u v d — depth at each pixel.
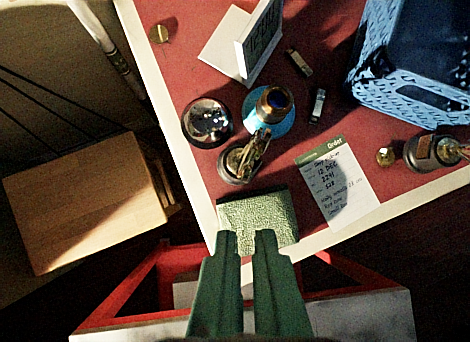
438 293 1.153
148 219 0.634
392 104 0.370
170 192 0.933
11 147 0.805
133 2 0.386
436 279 1.158
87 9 0.352
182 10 0.392
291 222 0.357
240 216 0.351
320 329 0.379
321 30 0.407
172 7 0.391
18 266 0.720
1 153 0.817
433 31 0.415
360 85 0.353
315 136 0.392
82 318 1.028
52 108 0.683
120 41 0.538
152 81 0.379
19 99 0.591
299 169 0.386
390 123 0.404
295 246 0.377
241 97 0.388
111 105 0.799
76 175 0.628
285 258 0.101
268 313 0.077
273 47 0.388
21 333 1.006
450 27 0.418
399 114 0.394
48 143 0.885
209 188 0.373
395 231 1.160
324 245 0.380
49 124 0.760
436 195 0.401
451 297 1.157
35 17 0.408
